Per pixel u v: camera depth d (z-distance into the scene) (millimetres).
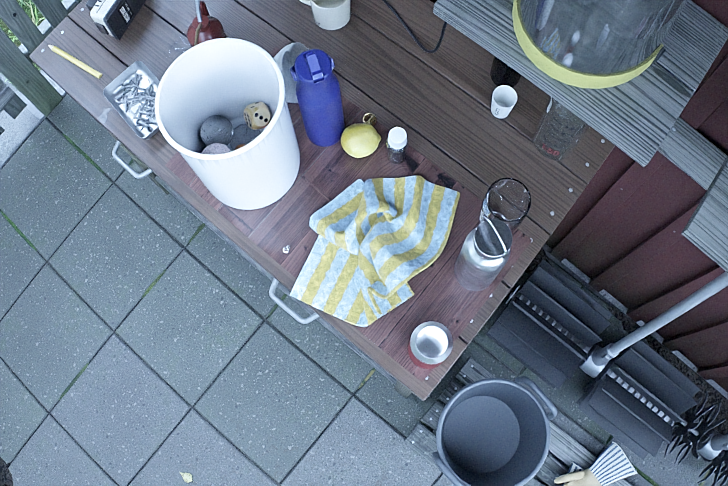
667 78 834
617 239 1702
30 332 2057
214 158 966
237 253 2120
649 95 828
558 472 1895
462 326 1172
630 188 1423
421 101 1285
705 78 1003
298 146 1224
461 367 2021
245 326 2060
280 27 1332
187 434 1974
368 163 1251
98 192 2180
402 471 1943
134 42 1331
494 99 1263
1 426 1974
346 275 1192
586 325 1864
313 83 1033
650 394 1732
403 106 1283
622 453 1874
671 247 1525
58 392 2007
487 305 1183
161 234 2138
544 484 1924
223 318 2067
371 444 1965
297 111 1280
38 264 2116
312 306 1186
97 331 2059
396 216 1209
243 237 1220
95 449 1960
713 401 1973
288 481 1937
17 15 1835
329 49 1317
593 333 1781
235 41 1015
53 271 2113
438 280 1193
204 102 1153
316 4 1339
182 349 2043
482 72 1301
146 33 1336
